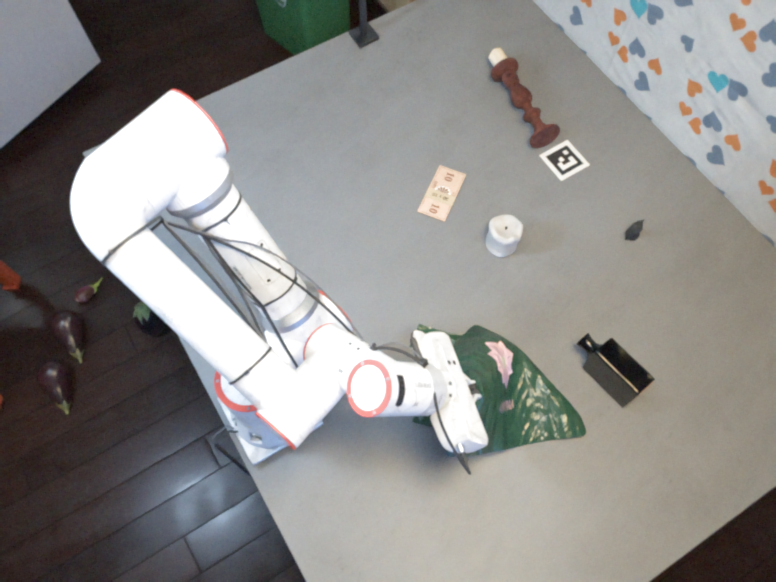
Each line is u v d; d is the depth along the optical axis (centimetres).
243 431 125.8
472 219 152.3
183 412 224.7
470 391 112.8
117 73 286.9
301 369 97.5
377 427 132.3
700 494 126.9
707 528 124.3
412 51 173.6
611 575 120.9
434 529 124.3
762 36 126.0
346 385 95.5
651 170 157.9
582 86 168.6
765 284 145.4
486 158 159.4
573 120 164.1
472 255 148.4
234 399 111.4
